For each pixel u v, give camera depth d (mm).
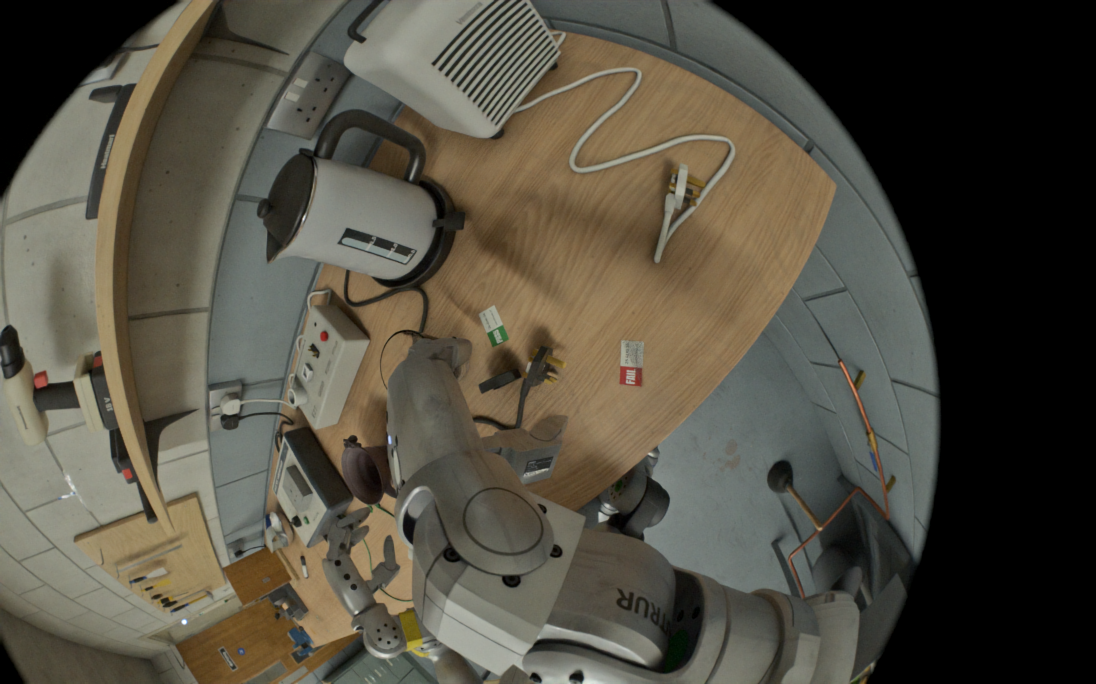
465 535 85
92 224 144
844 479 404
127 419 241
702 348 234
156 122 109
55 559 275
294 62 176
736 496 810
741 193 147
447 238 359
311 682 2137
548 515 99
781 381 629
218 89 143
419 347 205
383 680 2216
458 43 128
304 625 1469
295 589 1267
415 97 208
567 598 70
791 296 350
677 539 992
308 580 1069
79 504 350
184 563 888
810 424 554
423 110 245
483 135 271
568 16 118
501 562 78
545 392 354
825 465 505
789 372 597
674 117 152
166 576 827
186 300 385
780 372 626
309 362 539
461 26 109
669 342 255
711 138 135
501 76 185
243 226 372
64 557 315
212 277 398
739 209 157
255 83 173
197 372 509
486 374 396
